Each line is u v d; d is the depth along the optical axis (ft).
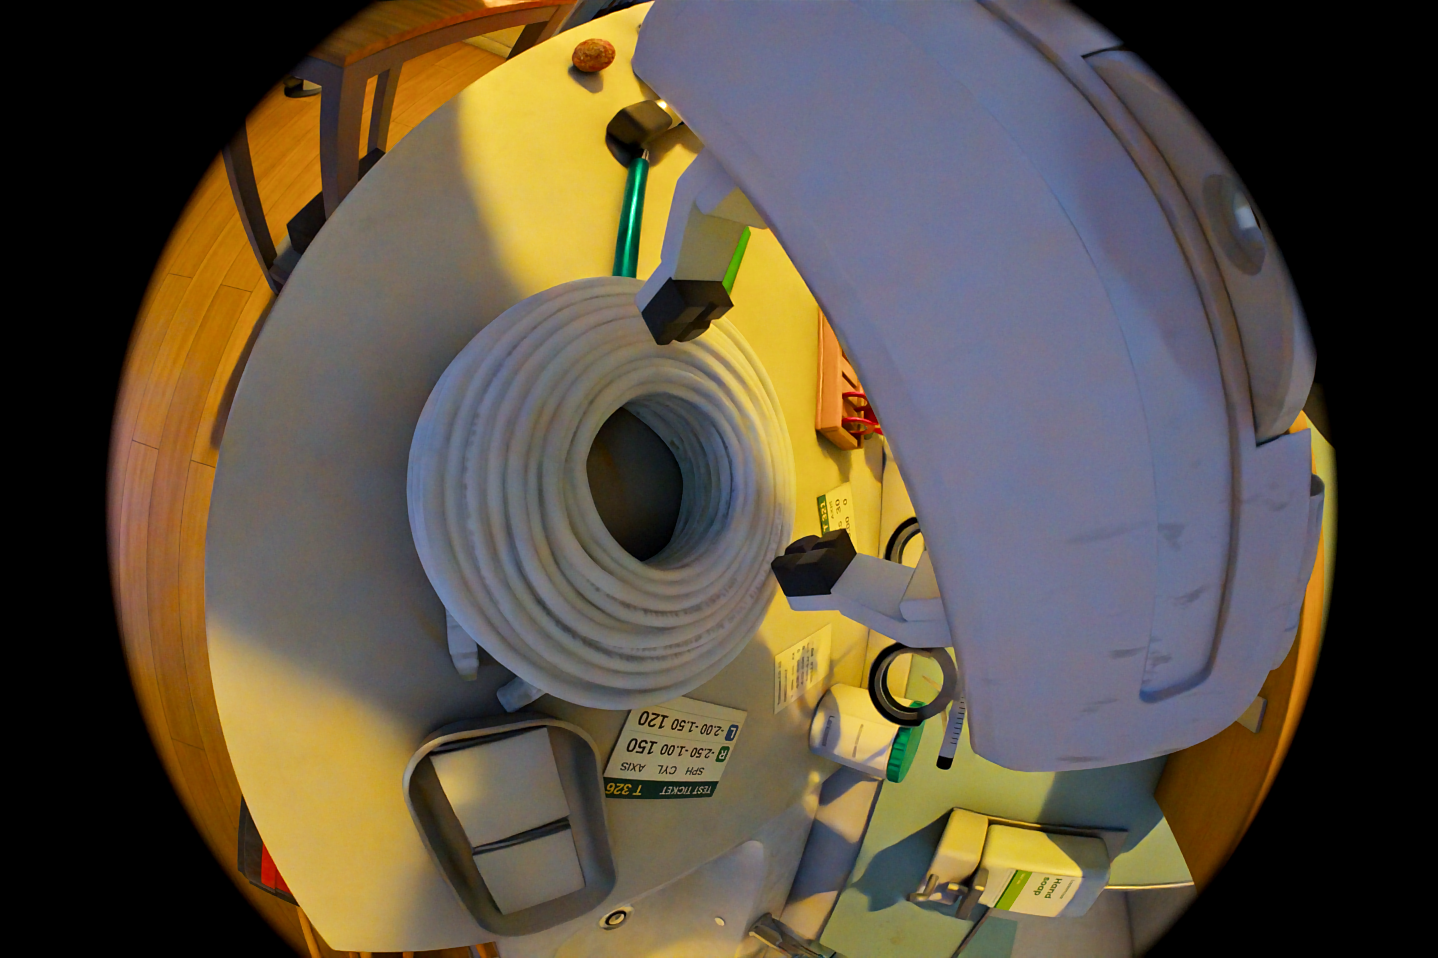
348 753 0.221
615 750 0.519
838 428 0.963
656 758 0.580
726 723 0.721
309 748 0.179
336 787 0.189
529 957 0.315
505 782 0.352
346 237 0.209
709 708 0.684
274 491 0.195
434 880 0.238
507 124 0.328
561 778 0.437
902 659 1.208
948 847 0.667
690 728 0.645
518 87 0.309
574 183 0.453
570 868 0.387
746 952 0.916
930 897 0.598
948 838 0.712
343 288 0.230
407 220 0.270
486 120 0.297
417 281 0.307
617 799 0.514
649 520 0.599
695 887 1.123
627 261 0.506
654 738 0.580
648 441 0.599
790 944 0.799
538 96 0.347
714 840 0.691
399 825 0.238
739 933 0.914
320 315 0.214
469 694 0.368
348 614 0.263
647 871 0.536
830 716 0.979
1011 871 0.483
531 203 0.405
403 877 0.203
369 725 0.256
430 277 0.319
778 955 1.036
